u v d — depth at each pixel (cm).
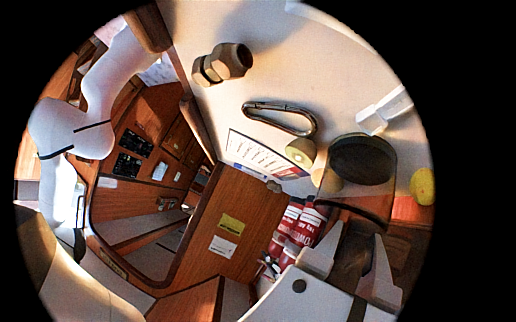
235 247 56.5
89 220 63.8
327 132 12.1
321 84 6.8
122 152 77.4
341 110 7.9
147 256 97.7
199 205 57.1
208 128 29.0
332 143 12.5
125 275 58.9
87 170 64.7
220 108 18.9
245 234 56.4
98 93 13.4
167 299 54.4
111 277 55.3
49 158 9.8
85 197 63.0
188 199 451.1
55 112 7.0
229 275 56.5
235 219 56.7
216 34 5.7
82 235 22.1
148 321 36.7
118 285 53.0
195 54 8.7
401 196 8.4
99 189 68.9
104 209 79.7
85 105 36.5
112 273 59.0
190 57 9.2
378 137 6.4
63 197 16.2
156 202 162.2
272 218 55.7
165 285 57.9
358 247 22.7
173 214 212.2
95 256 61.4
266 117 15.9
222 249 56.8
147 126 88.8
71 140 13.2
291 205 43.4
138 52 13.7
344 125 9.2
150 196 145.0
